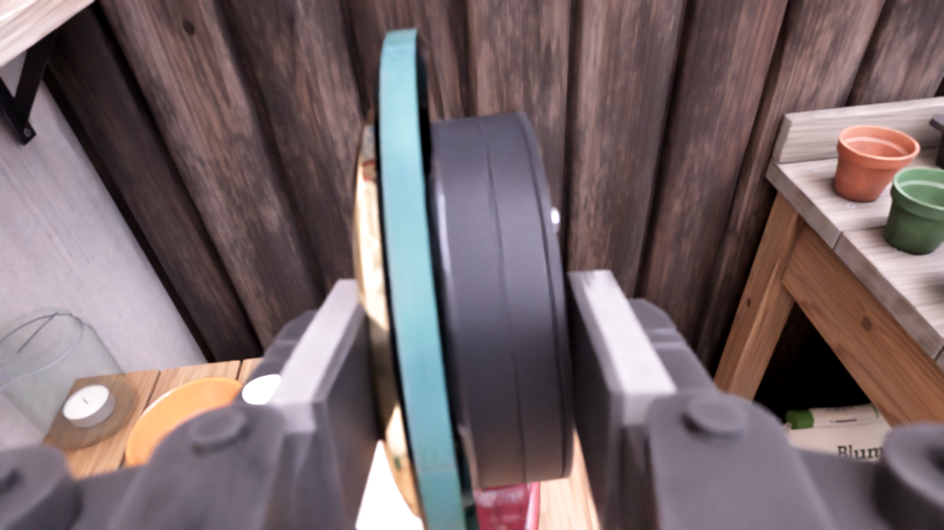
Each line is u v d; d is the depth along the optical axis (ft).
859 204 1.924
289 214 2.226
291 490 0.180
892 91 2.058
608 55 1.883
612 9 1.787
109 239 2.116
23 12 1.203
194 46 1.752
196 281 2.354
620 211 2.309
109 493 0.179
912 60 1.984
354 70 1.888
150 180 2.036
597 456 0.226
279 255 2.311
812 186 2.021
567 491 1.445
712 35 1.870
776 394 3.272
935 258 1.702
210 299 2.427
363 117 1.990
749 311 2.505
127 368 2.139
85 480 0.186
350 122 1.967
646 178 2.230
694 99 2.019
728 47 1.897
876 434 2.641
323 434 0.205
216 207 2.137
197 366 1.852
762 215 2.386
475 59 1.867
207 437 0.169
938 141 2.131
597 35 1.843
